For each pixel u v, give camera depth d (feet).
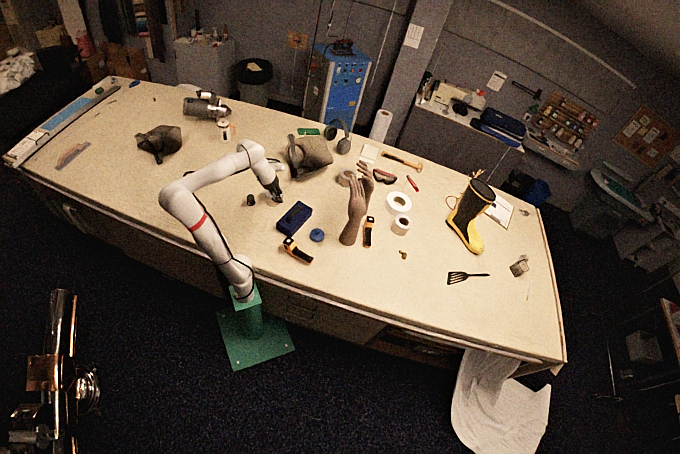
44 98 8.569
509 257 5.412
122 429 4.312
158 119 5.870
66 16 9.387
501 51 7.738
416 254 4.980
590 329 7.981
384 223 5.250
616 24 4.605
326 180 5.616
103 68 10.862
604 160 8.993
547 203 11.774
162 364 5.323
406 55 7.955
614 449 5.439
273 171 3.551
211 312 6.271
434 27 7.019
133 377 4.987
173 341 5.672
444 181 6.380
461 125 8.731
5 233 5.821
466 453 5.297
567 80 7.542
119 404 4.580
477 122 8.899
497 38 7.477
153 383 5.041
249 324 5.027
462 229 5.256
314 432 5.201
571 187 10.795
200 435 4.690
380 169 6.139
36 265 5.656
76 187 4.349
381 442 5.275
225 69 10.367
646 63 5.766
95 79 10.729
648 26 2.778
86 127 5.332
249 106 6.706
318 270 4.434
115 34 10.113
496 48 7.723
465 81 9.151
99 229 5.686
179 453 4.373
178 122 5.907
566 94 8.042
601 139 8.643
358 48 9.350
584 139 8.969
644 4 2.028
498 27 7.188
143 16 8.244
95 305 5.611
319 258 4.563
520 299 4.839
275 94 11.776
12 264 5.430
